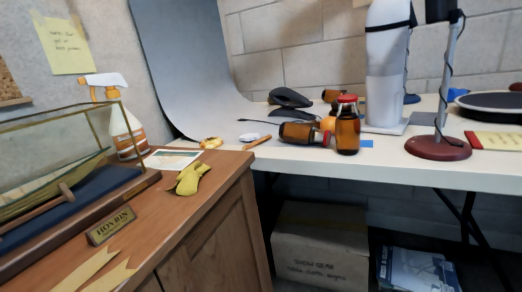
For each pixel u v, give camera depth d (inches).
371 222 49.93
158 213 14.12
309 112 36.51
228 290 18.88
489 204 39.54
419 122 25.92
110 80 21.37
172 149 24.54
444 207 42.78
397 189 45.17
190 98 36.45
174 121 32.25
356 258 34.33
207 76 40.48
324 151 23.03
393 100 23.71
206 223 15.60
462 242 40.51
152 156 23.31
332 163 20.92
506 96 25.11
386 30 21.48
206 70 40.20
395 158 19.71
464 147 18.44
